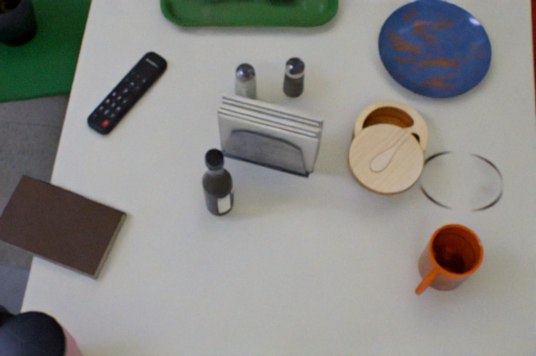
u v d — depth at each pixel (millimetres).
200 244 1204
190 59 1337
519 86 1329
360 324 1160
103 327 1150
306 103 1308
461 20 1366
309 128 1142
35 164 2054
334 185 1249
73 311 1158
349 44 1356
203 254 1198
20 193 1208
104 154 1262
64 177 1244
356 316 1164
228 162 1261
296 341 1148
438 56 1344
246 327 1154
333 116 1299
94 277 1165
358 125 1242
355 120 1297
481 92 1323
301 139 1148
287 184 1248
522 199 1246
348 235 1215
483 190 1251
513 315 1170
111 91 1291
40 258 1190
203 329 1152
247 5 1380
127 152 1264
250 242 1207
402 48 1349
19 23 1593
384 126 1231
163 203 1230
